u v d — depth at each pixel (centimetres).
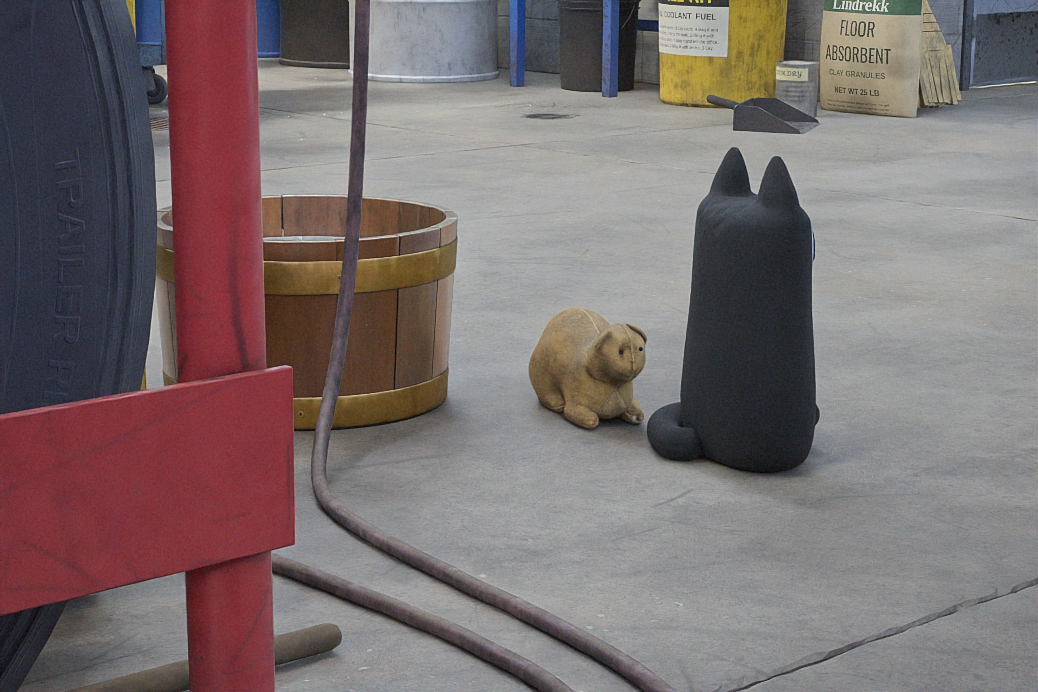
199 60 130.4
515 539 239.9
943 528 245.5
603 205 487.8
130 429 128.8
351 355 284.4
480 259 416.8
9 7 132.8
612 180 528.7
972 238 446.9
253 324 134.8
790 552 236.2
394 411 290.1
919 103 690.9
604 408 288.4
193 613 138.5
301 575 223.3
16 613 141.3
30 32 134.1
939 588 224.6
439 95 733.0
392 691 194.7
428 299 291.0
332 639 202.7
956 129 645.3
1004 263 417.7
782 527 245.3
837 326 356.9
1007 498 257.8
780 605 218.8
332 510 245.8
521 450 277.4
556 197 499.4
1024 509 253.3
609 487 260.8
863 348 340.2
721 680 198.1
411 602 218.7
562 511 250.7
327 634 202.5
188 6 129.8
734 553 235.6
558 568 229.9
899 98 674.9
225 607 137.4
